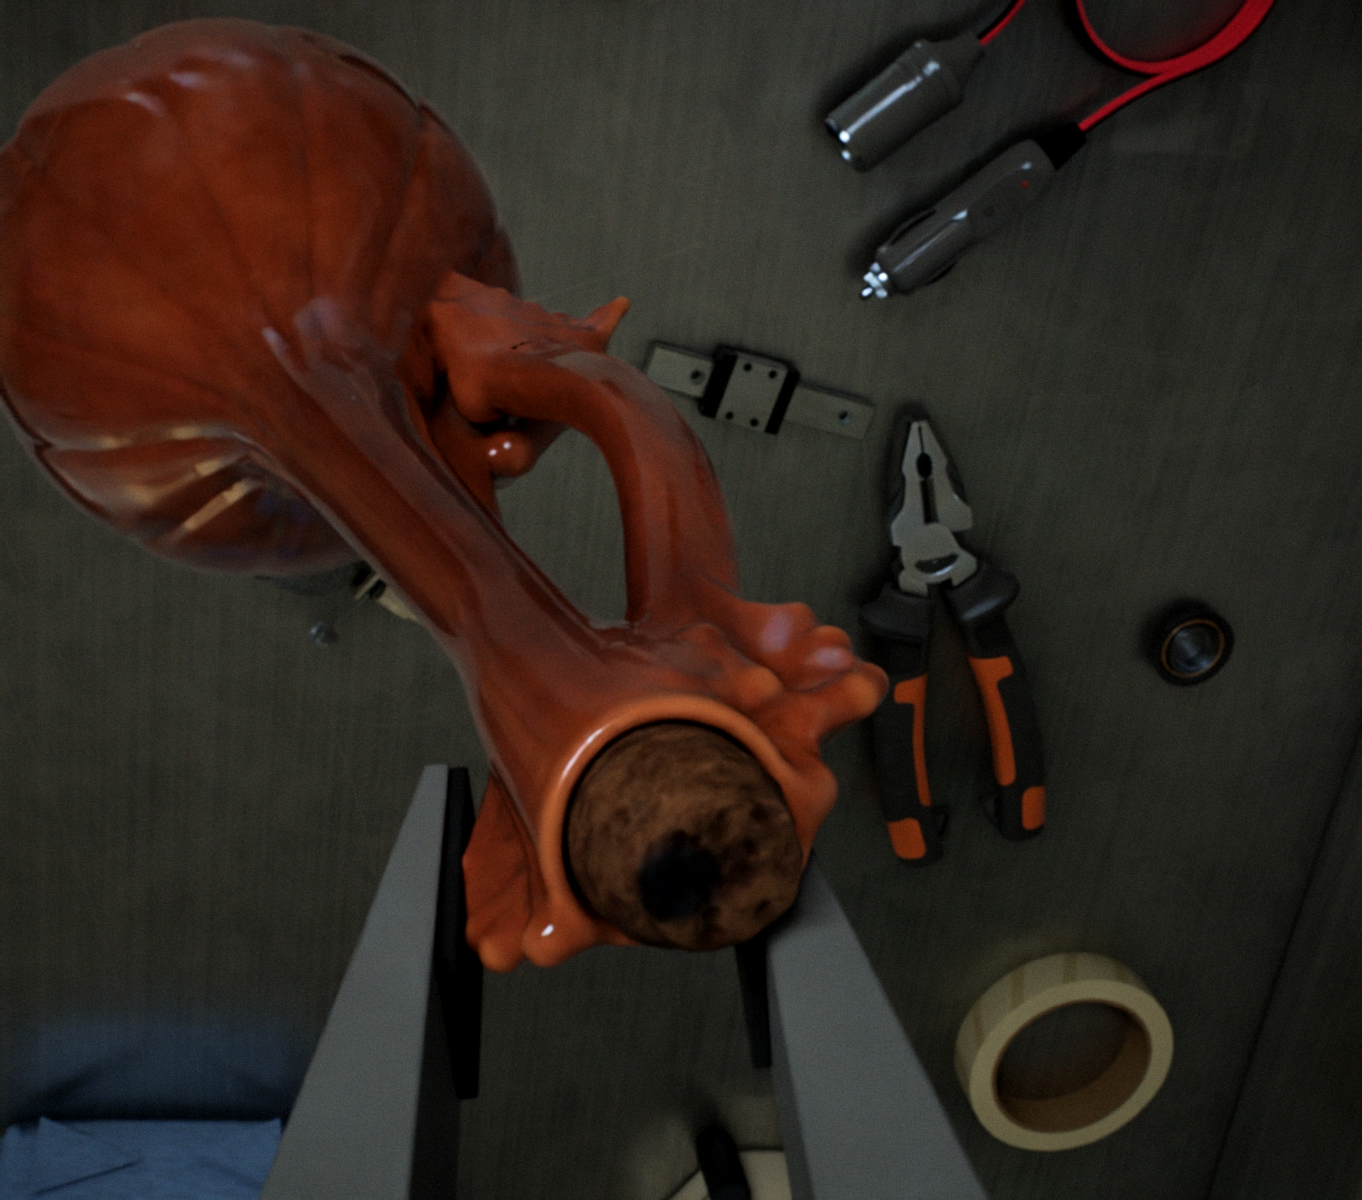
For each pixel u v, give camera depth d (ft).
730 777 0.529
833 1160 0.473
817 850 2.527
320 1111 0.505
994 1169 2.873
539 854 0.542
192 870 2.330
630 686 0.558
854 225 2.131
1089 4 2.075
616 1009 2.577
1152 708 2.538
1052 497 2.353
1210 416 2.348
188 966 2.393
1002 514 2.348
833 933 0.556
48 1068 2.417
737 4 1.992
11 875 2.279
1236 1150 2.913
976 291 2.201
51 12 1.856
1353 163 2.232
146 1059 2.444
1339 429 2.397
